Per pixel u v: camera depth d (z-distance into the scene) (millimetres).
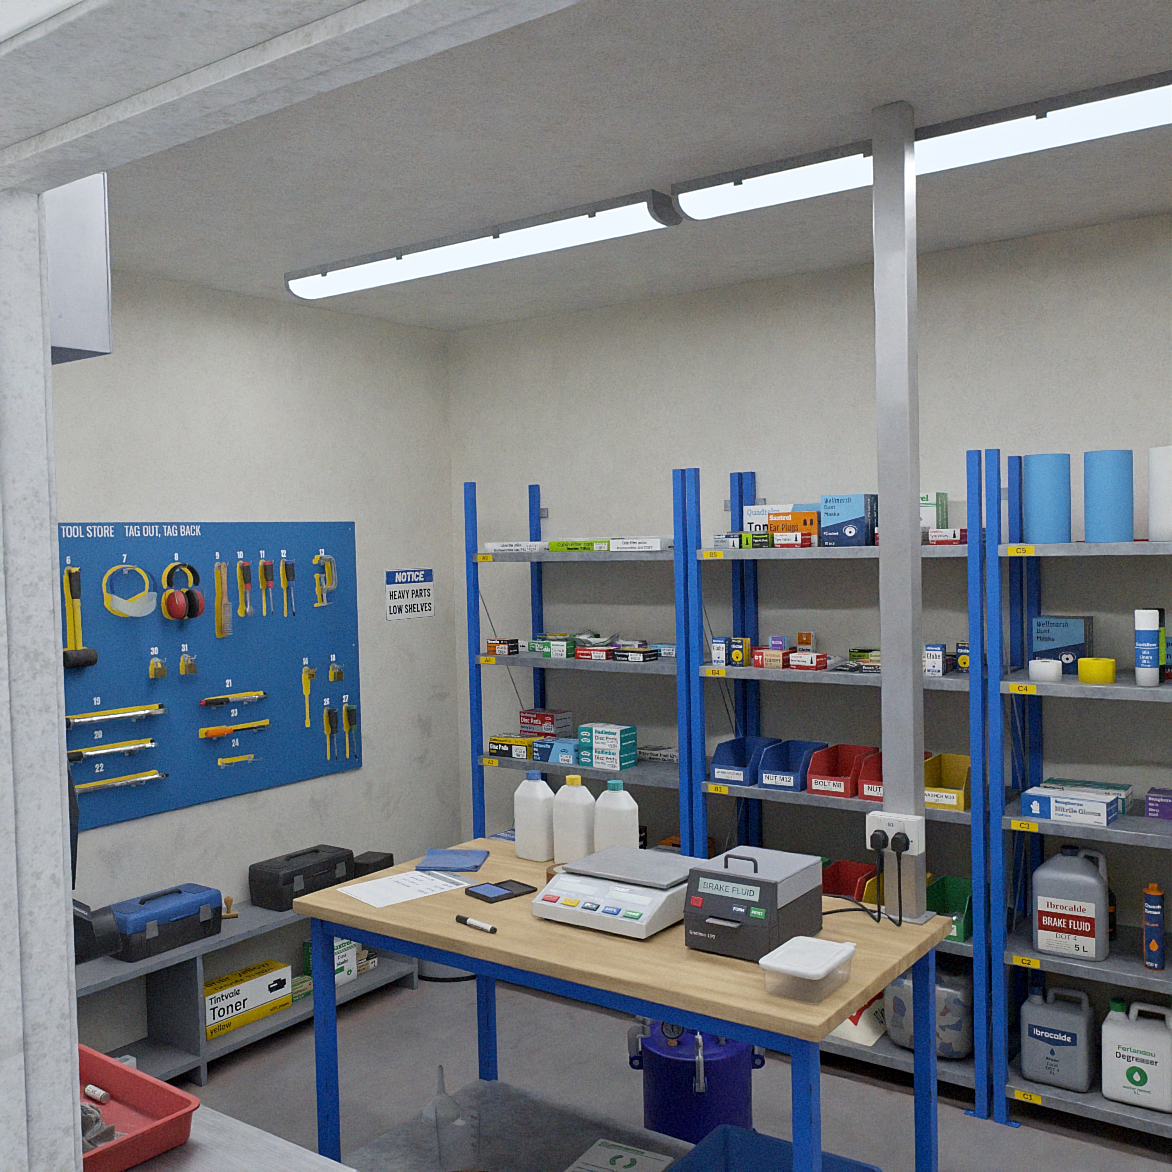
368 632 4902
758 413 4397
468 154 2867
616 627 4813
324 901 2893
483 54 2280
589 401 4846
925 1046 2638
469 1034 4263
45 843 913
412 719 5109
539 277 4230
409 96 2485
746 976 2335
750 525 4255
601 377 4806
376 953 4680
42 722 912
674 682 4661
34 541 906
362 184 3085
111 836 3961
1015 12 2152
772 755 4059
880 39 2255
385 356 4981
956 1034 3639
